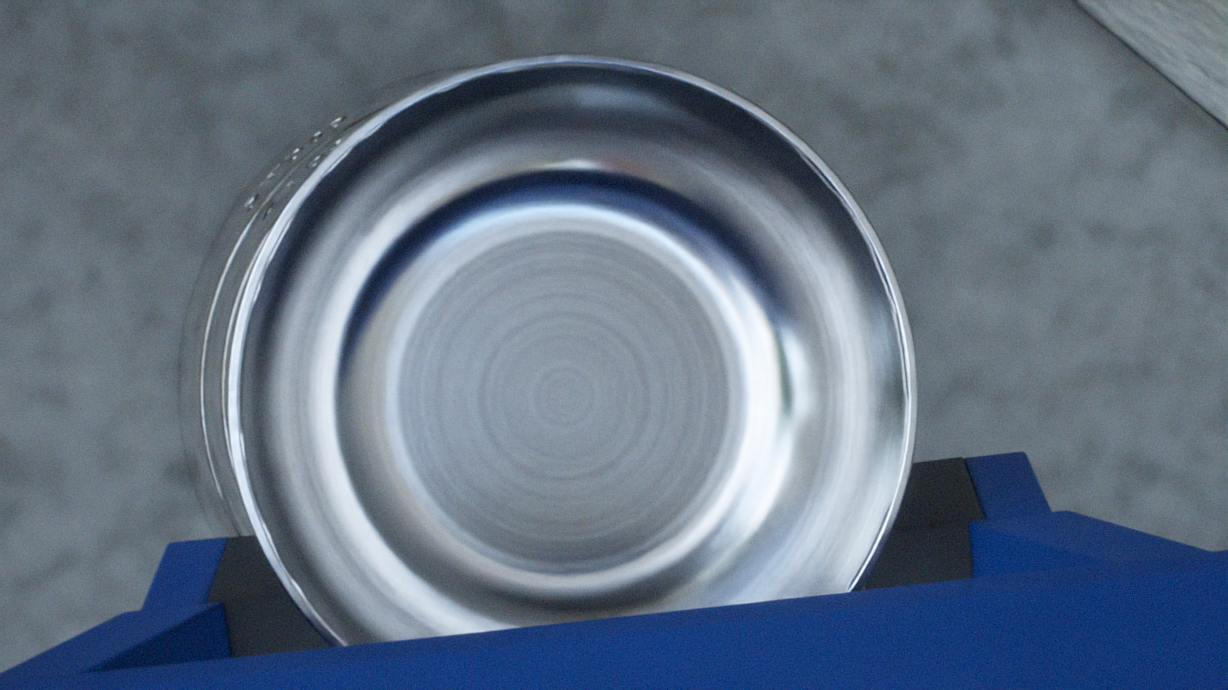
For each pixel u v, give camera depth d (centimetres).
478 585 21.2
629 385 21.4
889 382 20.9
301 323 20.6
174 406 27.4
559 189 21.3
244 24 27.4
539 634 17.7
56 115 27.1
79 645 20.4
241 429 19.9
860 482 21.0
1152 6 27.6
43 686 17.7
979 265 28.7
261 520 19.9
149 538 27.3
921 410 28.6
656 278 21.5
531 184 21.2
